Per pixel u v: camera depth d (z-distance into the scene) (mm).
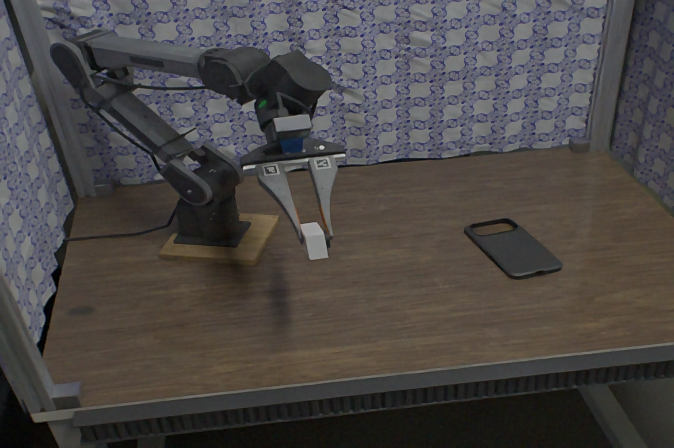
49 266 1286
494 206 1419
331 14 1371
